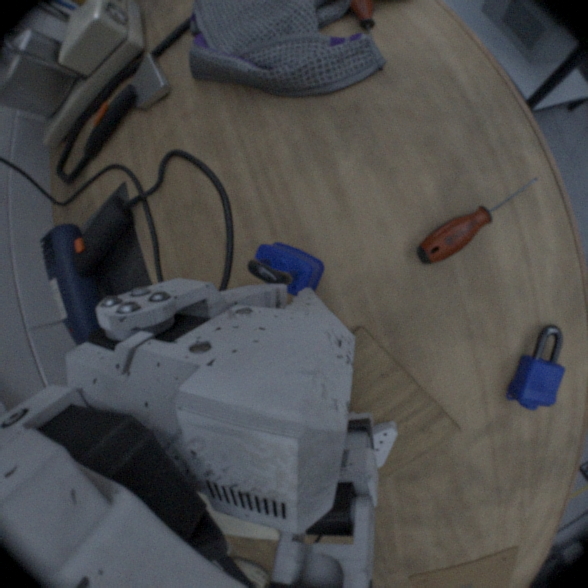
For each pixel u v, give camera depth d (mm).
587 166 676
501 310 199
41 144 349
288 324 58
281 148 235
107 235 275
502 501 213
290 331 54
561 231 168
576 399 175
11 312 265
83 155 298
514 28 448
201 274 279
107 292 333
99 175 308
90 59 212
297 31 187
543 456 192
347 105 211
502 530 214
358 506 112
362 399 236
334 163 224
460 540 235
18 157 293
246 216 255
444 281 212
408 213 213
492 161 182
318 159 228
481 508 222
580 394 173
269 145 238
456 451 227
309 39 187
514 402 202
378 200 219
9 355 243
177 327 64
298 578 88
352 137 216
